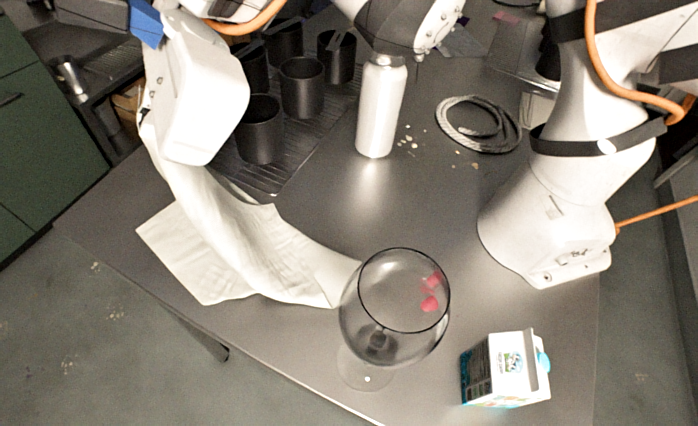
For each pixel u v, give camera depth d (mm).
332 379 375
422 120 658
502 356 309
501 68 775
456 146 618
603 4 245
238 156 577
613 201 1781
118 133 1714
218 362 1210
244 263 394
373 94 482
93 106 1649
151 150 333
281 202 522
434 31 256
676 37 223
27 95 1150
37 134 1234
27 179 1262
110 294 1337
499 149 606
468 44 877
